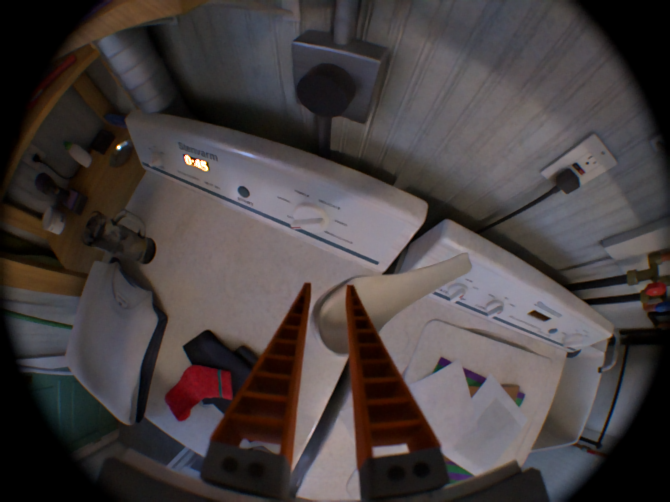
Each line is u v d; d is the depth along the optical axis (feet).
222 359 1.228
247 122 1.473
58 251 1.318
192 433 1.087
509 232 1.402
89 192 1.523
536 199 0.928
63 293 0.963
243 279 1.414
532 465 2.454
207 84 1.150
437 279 0.526
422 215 1.027
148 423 3.188
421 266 1.215
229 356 1.230
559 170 0.720
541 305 1.068
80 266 1.335
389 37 0.617
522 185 0.971
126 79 0.753
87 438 1.767
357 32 0.638
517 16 0.317
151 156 1.254
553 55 0.351
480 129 0.830
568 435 1.484
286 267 1.457
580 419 1.473
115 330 1.061
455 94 0.736
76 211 1.360
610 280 0.833
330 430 1.223
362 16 0.562
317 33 0.654
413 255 1.336
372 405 0.204
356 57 0.637
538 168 0.813
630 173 0.428
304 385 1.281
